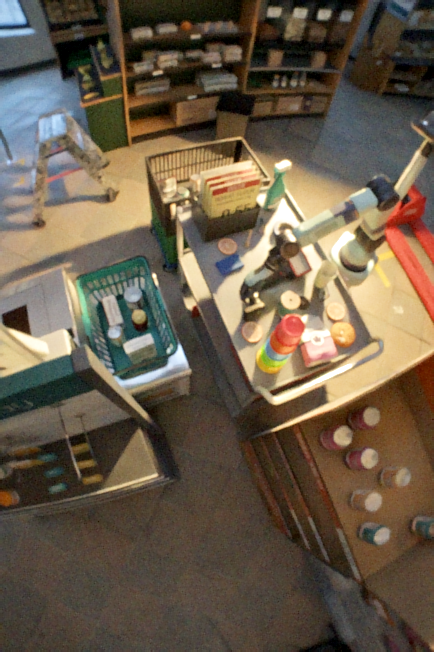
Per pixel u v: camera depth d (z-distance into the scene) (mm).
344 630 1354
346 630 1354
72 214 2476
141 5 1754
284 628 1470
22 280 2226
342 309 1361
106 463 1032
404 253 2508
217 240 1442
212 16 1994
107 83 2082
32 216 2300
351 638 1341
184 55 2299
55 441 1038
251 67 2396
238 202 1303
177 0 1801
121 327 1481
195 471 1866
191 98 2536
